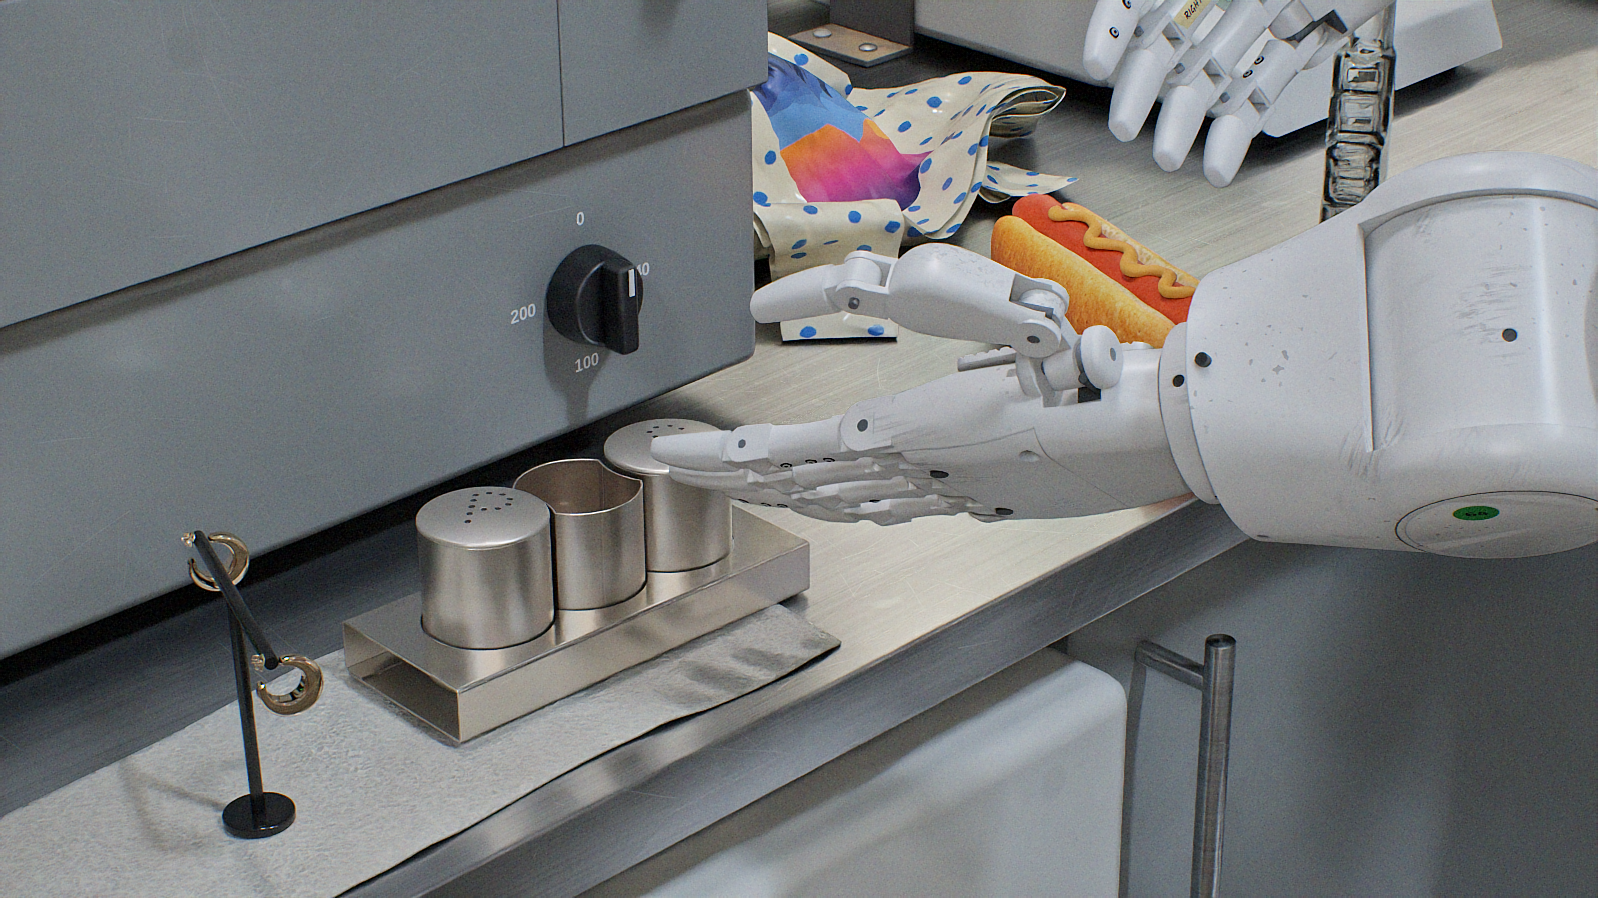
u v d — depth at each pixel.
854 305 0.830
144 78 0.900
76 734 0.934
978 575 1.024
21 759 0.920
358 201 0.974
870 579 1.022
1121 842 1.189
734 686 0.954
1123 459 0.848
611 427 1.135
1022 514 0.908
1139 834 1.197
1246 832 1.257
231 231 0.941
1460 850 1.406
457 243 1.023
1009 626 1.018
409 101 0.976
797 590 1.007
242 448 0.984
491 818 0.888
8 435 0.917
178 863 0.866
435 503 0.944
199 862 0.866
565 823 0.887
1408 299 0.790
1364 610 1.269
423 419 1.038
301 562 1.037
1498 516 0.784
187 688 0.959
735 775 0.937
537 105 1.016
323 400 1.002
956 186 1.324
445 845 0.875
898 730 1.053
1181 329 0.844
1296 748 1.265
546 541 0.937
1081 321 1.149
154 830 0.882
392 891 0.853
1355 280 0.801
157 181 0.915
